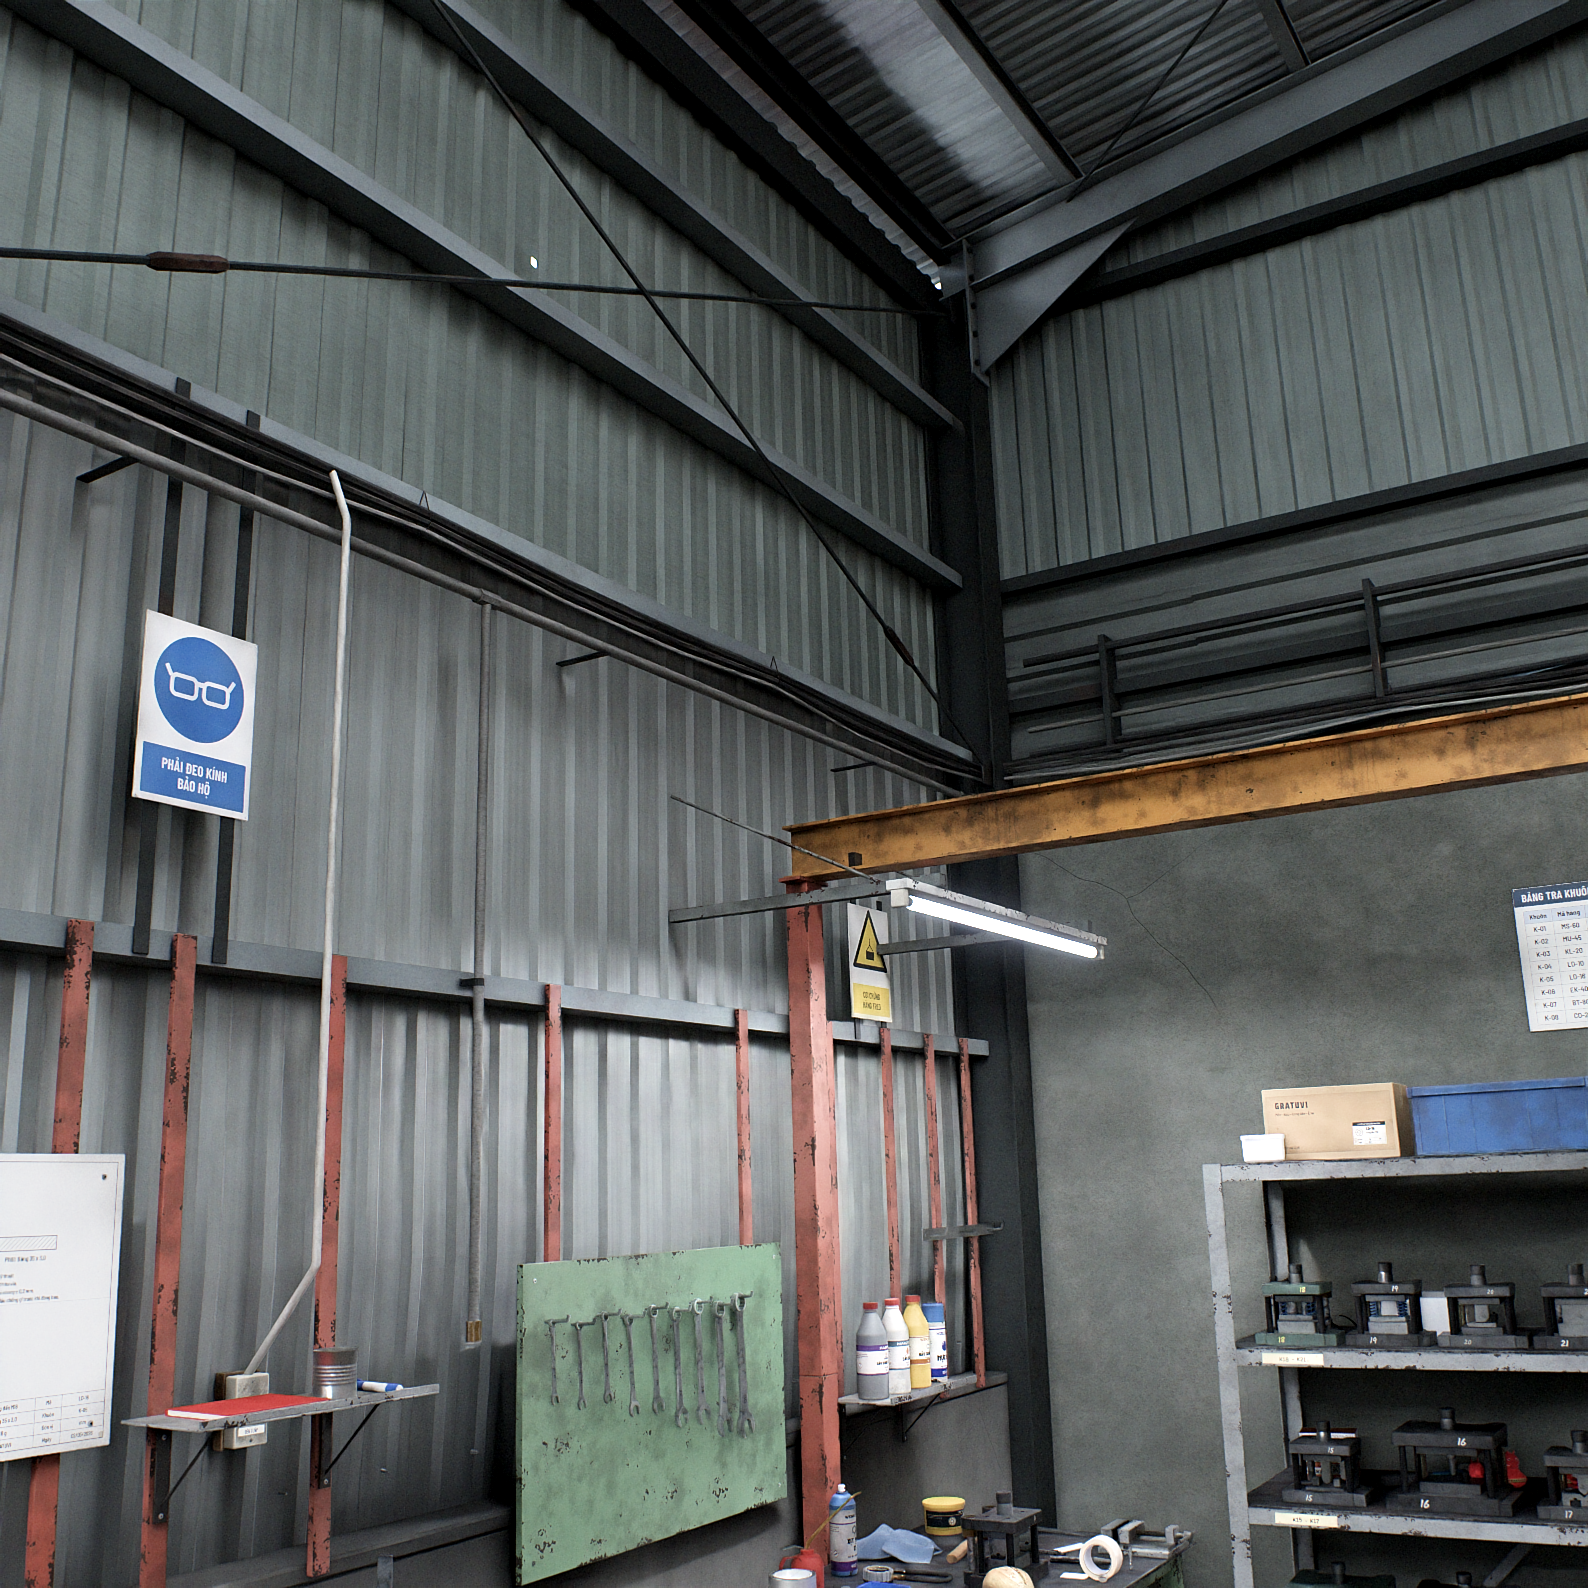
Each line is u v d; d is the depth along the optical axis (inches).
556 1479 125.41
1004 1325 200.97
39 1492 89.69
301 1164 116.28
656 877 159.67
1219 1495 185.71
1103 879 208.83
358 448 131.95
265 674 120.33
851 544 207.64
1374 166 211.15
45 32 111.40
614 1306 134.82
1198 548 210.96
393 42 144.08
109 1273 95.07
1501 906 181.58
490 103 154.49
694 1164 157.32
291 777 120.37
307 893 120.74
